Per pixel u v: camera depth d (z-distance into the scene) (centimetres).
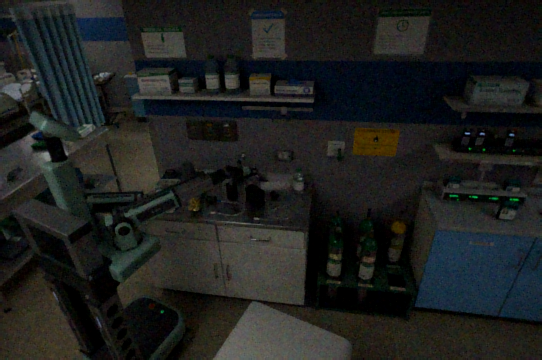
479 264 216.3
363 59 207.4
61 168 146.0
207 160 264.8
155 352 205.8
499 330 239.3
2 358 232.7
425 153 231.4
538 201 224.7
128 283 288.0
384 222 266.3
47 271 170.5
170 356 218.4
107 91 669.6
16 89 604.9
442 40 194.7
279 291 247.1
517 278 216.9
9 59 670.5
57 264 159.7
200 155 263.6
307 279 286.3
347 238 280.7
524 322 243.1
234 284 251.6
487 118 212.5
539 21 182.3
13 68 679.4
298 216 222.1
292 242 220.6
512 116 209.4
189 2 207.6
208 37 216.5
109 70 645.7
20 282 292.6
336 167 248.7
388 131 227.6
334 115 228.7
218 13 208.0
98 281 152.8
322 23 201.0
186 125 248.1
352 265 257.4
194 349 233.8
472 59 197.0
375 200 257.4
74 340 242.5
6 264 275.2
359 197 258.4
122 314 173.9
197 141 257.6
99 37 615.6
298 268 231.8
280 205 233.6
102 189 373.8
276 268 235.4
